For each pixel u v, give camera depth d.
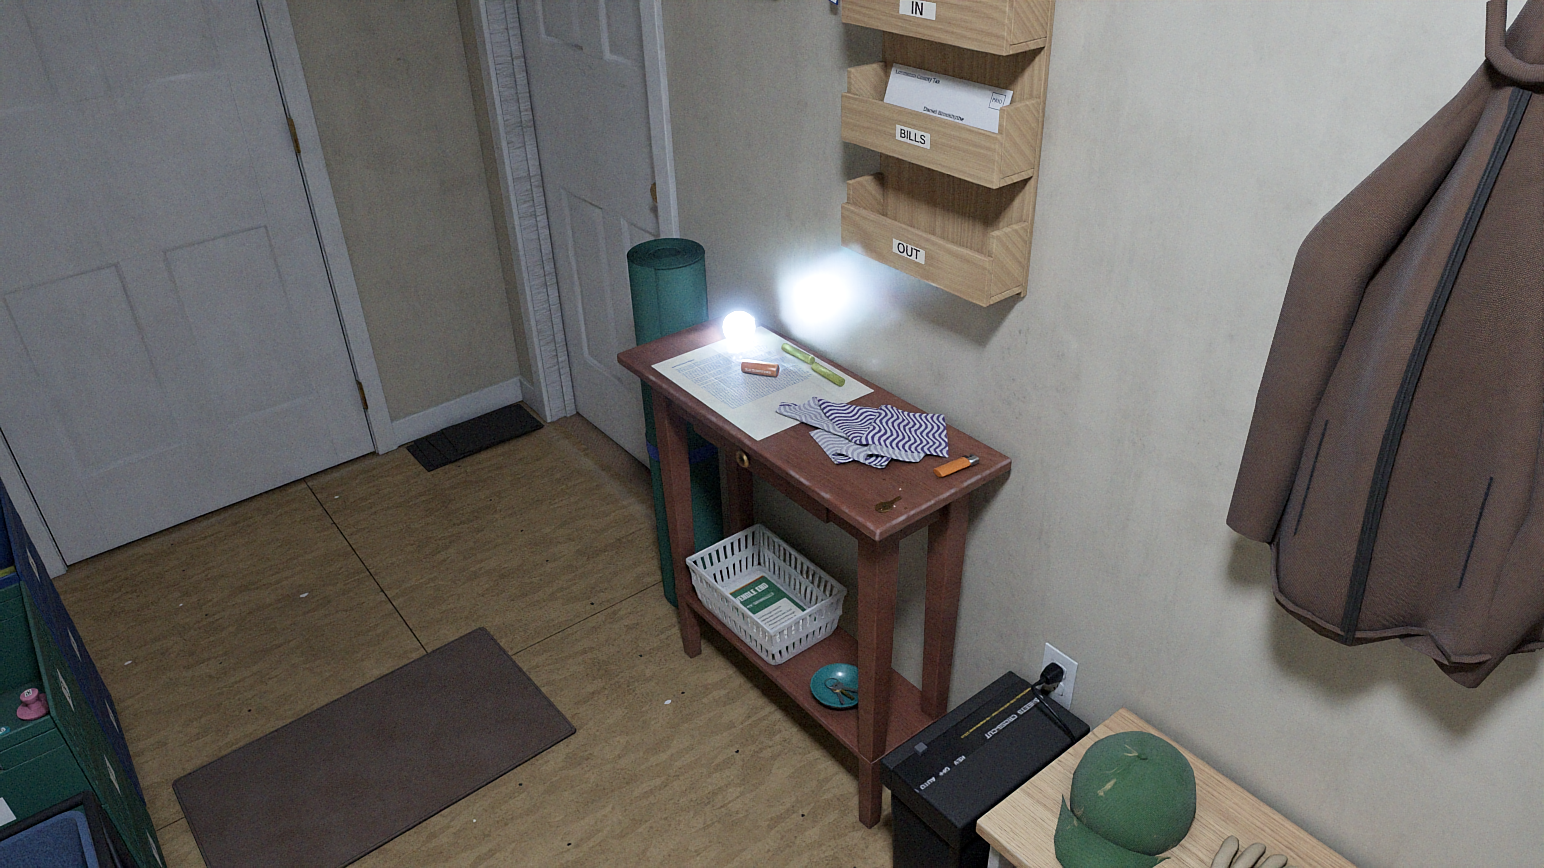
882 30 1.514
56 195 2.480
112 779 1.803
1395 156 1.024
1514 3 0.968
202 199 2.690
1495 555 1.061
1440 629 1.160
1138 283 1.433
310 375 3.069
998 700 1.865
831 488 1.677
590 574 2.768
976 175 1.470
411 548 2.886
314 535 2.950
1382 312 1.080
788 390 1.942
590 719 2.340
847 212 1.722
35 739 1.515
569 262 3.094
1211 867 1.452
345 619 2.646
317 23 2.688
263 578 2.794
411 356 3.243
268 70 2.662
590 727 2.320
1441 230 0.967
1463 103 0.958
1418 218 1.036
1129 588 1.647
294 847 2.063
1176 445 1.478
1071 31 1.374
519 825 2.104
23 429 2.640
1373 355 1.079
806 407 1.882
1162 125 1.318
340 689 2.439
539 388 3.374
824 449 1.770
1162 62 1.286
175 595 2.744
